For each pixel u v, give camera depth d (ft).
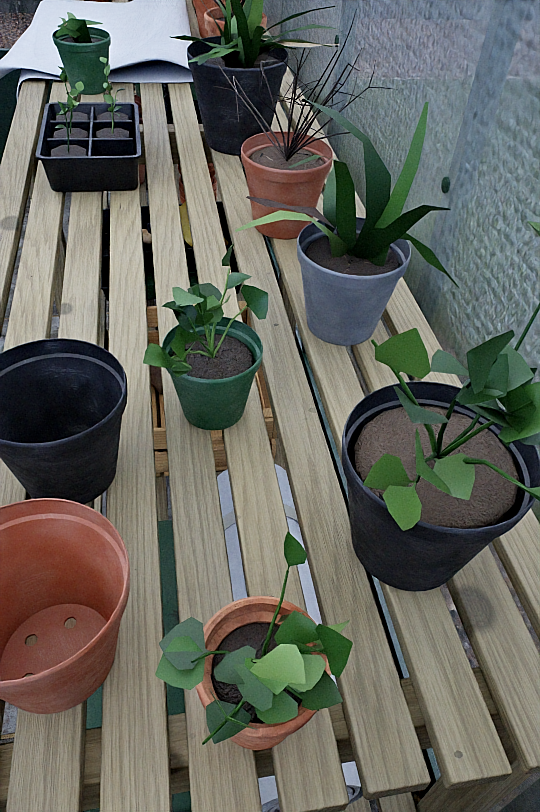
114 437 1.780
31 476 1.725
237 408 2.089
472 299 7.257
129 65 4.355
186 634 1.226
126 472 1.999
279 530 1.876
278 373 2.367
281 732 1.235
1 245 2.875
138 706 1.509
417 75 12.717
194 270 5.430
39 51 4.611
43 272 2.746
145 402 2.222
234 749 1.454
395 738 1.490
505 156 10.143
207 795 1.388
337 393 2.307
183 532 1.854
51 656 1.575
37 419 1.977
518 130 10.924
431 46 14.091
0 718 1.504
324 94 11.632
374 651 1.633
